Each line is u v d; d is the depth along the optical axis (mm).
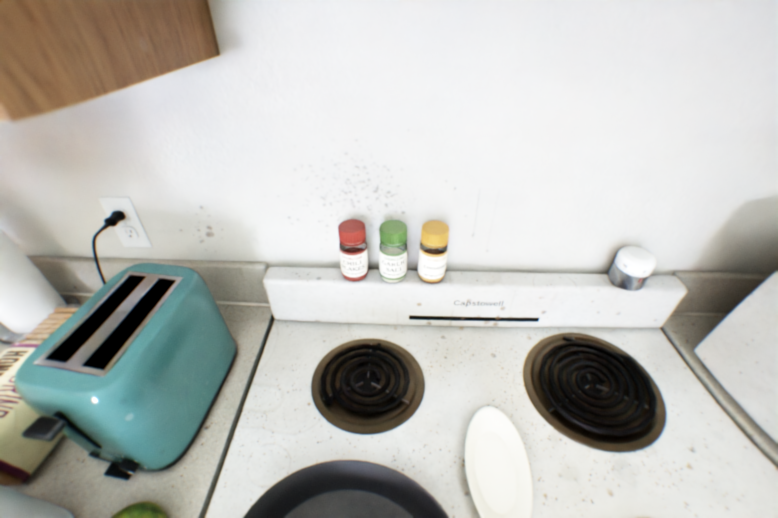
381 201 578
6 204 635
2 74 200
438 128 495
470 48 425
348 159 536
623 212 551
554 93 449
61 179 589
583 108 457
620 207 545
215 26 426
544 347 610
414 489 391
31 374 367
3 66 200
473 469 447
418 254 639
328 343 640
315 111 492
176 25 351
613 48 408
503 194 552
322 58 446
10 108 203
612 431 469
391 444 490
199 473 456
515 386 555
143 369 390
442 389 558
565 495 420
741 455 451
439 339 640
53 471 458
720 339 521
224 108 495
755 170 490
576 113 462
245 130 516
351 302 636
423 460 469
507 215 575
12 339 638
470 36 416
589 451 462
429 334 650
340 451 483
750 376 477
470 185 547
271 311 707
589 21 393
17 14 209
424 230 544
